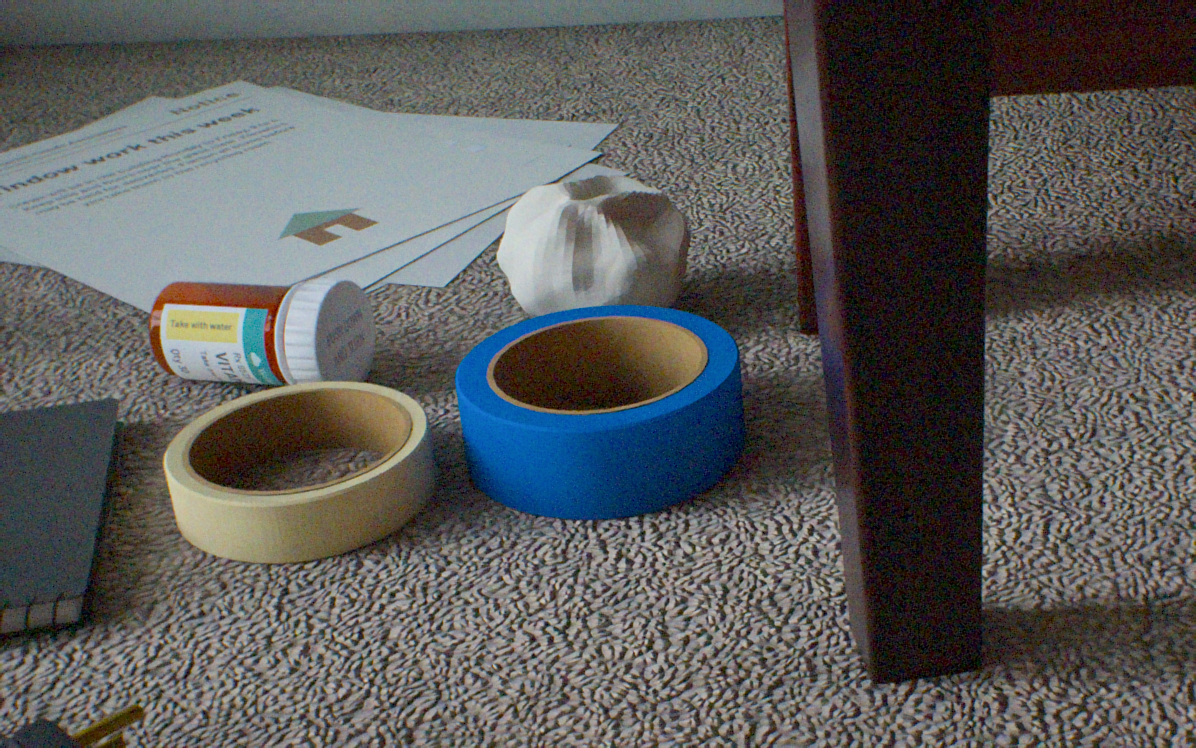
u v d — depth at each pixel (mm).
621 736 574
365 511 675
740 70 1117
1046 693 578
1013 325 798
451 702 595
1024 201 913
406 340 829
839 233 508
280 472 733
